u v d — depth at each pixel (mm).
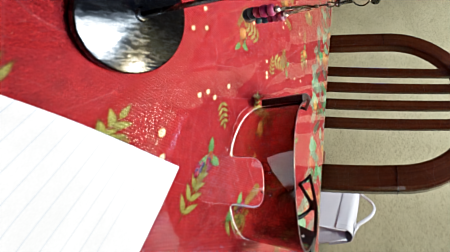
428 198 827
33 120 73
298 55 316
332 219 665
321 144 334
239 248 148
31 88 74
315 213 195
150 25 115
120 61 97
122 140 96
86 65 88
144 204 99
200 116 141
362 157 1002
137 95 106
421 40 543
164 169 110
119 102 98
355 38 569
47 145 75
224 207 143
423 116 1062
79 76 85
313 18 409
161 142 113
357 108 434
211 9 171
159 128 113
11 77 70
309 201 213
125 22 102
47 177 74
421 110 426
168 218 108
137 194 97
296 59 309
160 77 120
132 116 102
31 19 76
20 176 69
